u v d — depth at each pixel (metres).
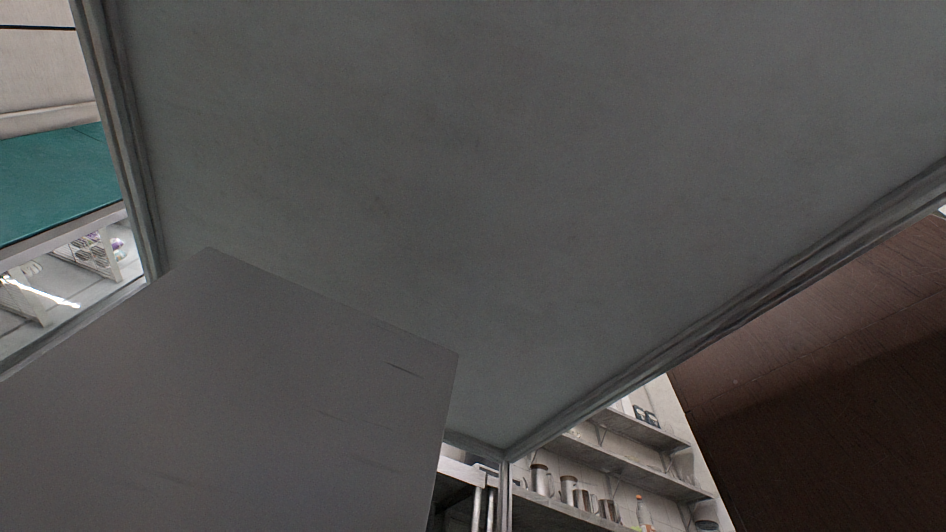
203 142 0.558
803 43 0.364
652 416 2.847
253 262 0.722
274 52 0.454
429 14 0.401
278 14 0.426
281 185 0.587
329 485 0.248
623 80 0.411
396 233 0.612
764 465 0.530
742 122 0.418
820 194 0.456
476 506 1.287
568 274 0.607
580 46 0.397
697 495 2.412
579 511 1.461
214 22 0.443
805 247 0.505
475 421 1.000
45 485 0.189
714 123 0.424
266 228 0.655
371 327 0.369
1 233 1.152
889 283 0.490
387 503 0.256
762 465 0.532
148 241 0.684
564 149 0.473
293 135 0.525
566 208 0.528
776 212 0.480
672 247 0.541
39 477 0.190
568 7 0.376
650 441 2.753
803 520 0.462
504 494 0.982
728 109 0.412
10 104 1.417
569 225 0.546
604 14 0.375
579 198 0.514
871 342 0.480
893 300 0.478
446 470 1.329
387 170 0.536
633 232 0.535
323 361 0.316
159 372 0.252
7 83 1.378
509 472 1.039
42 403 0.213
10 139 1.427
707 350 0.706
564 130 0.457
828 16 0.348
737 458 0.568
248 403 0.263
